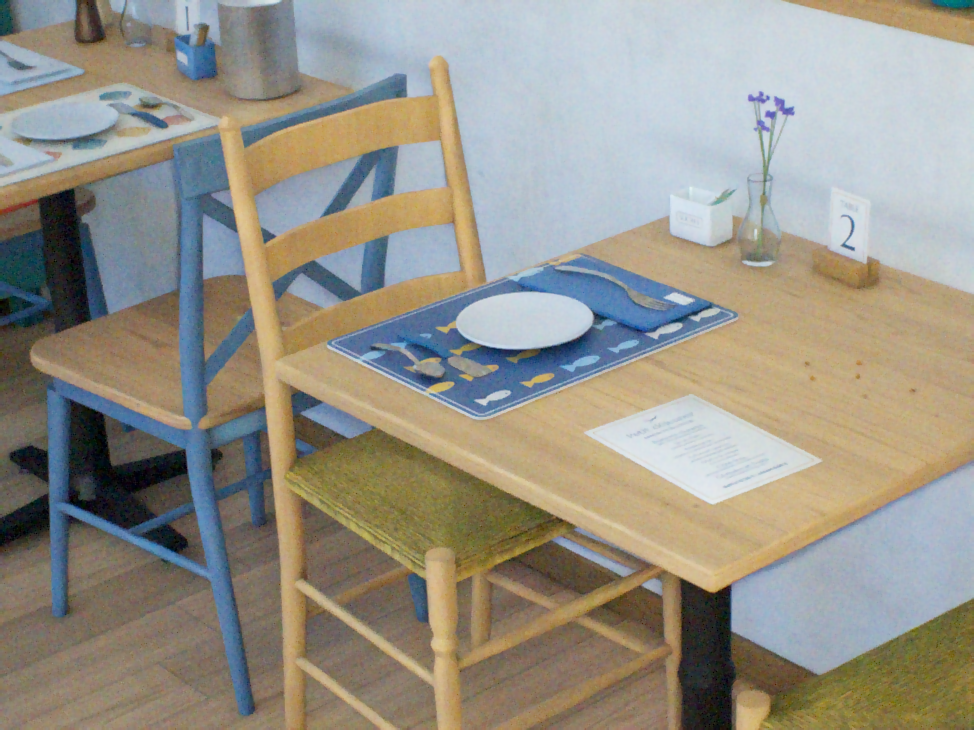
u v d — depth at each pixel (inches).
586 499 90.69
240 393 127.98
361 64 143.39
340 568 146.05
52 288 146.90
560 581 143.06
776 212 119.40
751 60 117.45
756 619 130.52
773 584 128.48
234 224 121.68
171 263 169.02
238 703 130.93
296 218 154.36
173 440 128.06
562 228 133.18
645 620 137.65
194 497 127.55
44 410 169.57
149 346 134.48
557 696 118.26
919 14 107.74
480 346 104.28
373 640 117.23
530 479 92.46
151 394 128.37
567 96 129.29
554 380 100.60
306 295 156.31
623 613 139.10
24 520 149.78
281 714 130.94
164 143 132.93
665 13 121.23
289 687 126.50
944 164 109.76
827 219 116.76
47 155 130.58
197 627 140.15
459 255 125.09
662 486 91.41
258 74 138.80
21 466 159.33
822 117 114.89
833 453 93.39
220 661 136.45
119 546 149.98
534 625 115.11
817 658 127.54
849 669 99.96
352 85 144.80
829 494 90.19
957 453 93.38
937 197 110.72
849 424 95.74
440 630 110.67
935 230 111.45
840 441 94.34
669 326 105.40
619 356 102.61
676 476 92.04
